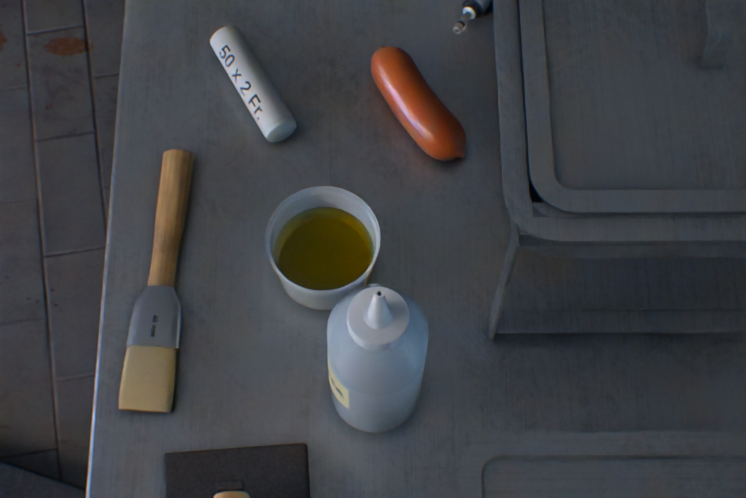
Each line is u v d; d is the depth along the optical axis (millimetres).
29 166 2040
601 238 857
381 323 850
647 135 886
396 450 992
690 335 1030
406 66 1086
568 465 925
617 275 1026
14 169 2038
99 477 983
